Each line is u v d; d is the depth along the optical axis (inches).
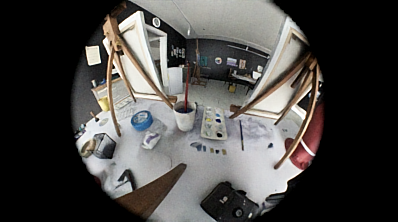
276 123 11.77
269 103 9.88
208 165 7.09
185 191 4.29
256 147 8.62
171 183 2.11
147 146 7.51
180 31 91.80
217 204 2.54
